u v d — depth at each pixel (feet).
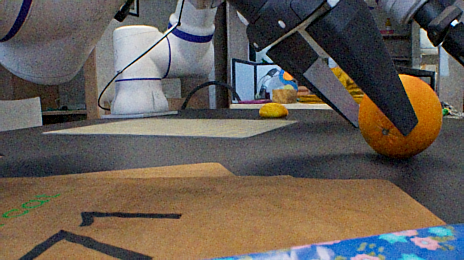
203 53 3.627
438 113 0.828
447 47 1.579
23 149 1.334
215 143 1.313
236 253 0.369
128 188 0.640
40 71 0.895
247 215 0.485
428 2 1.472
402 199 0.547
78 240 0.401
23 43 0.800
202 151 1.131
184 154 1.081
